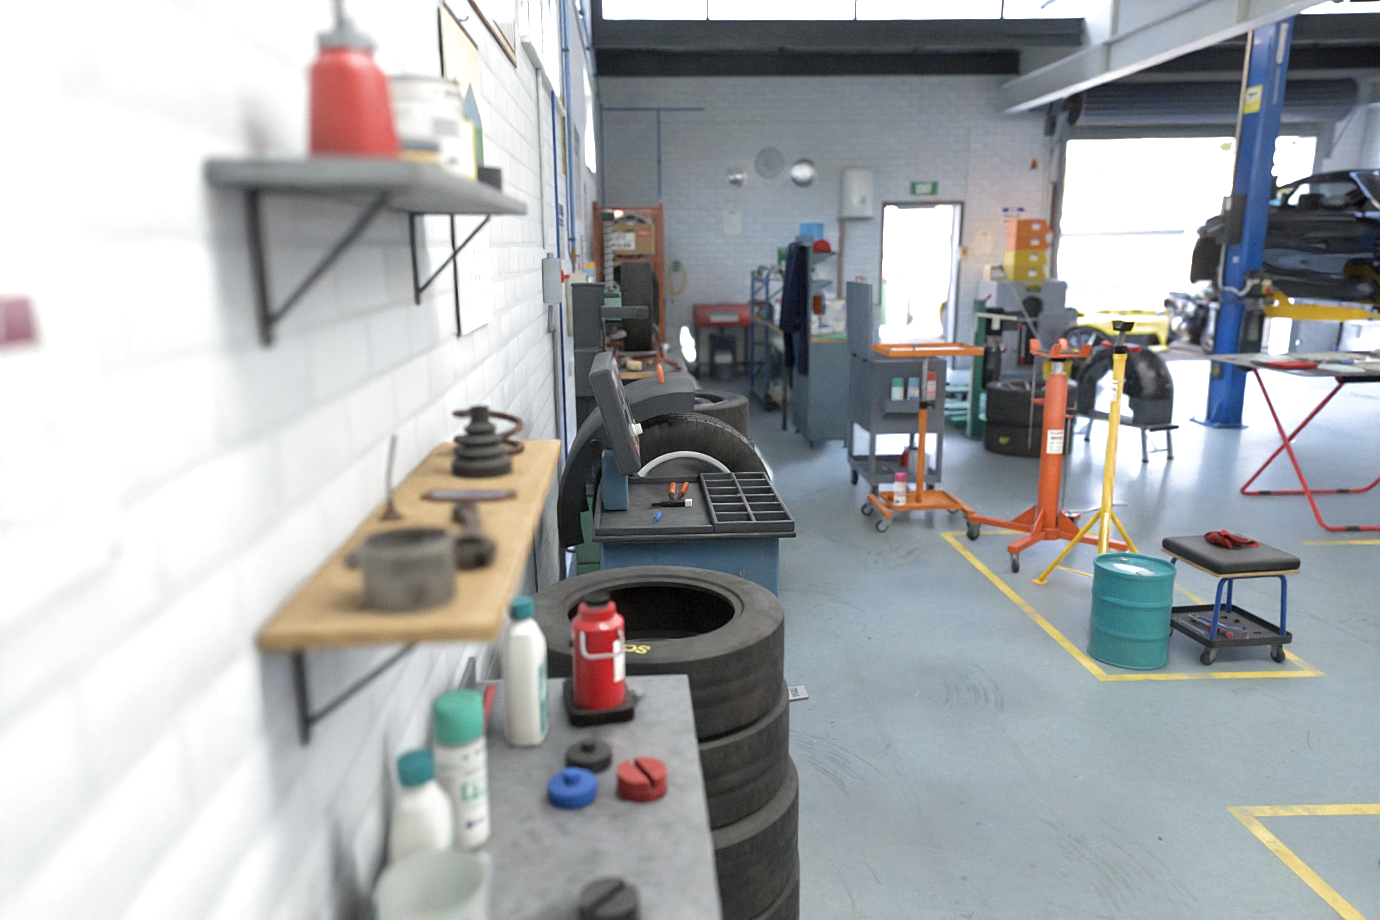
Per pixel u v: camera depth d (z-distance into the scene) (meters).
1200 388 11.066
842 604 4.544
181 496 0.740
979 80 12.194
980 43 10.369
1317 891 2.553
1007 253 11.866
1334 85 11.962
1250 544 3.947
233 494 0.834
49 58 0.590
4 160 0.535
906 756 3.200
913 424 6.106
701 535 2.668
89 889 0.614
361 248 1.250
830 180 12.351
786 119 12.163
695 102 12.064
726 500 2.960
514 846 1.311
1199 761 3.172
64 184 0.590
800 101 12.127
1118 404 4.373
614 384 2.648
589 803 1.402
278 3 0.976
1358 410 9.550
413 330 1.533
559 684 1.789
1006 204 12.533
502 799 1.422
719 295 12.577
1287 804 2.937
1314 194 9.250
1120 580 3.801
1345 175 8.602
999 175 12.454
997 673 3.810
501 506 1.277
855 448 8.013
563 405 4.498
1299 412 9.477
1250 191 8.390
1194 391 10.854
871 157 12.316
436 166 0.856
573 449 3.319
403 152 1.038
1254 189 8.371
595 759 1.481
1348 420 9.038
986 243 12.621
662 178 12.231
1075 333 11.604
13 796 0.542
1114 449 4.417
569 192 5.403
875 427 6.097
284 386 0.960
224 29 0.846
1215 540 3.942
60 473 0.577
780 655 2.138
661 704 1.708
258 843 0.883
